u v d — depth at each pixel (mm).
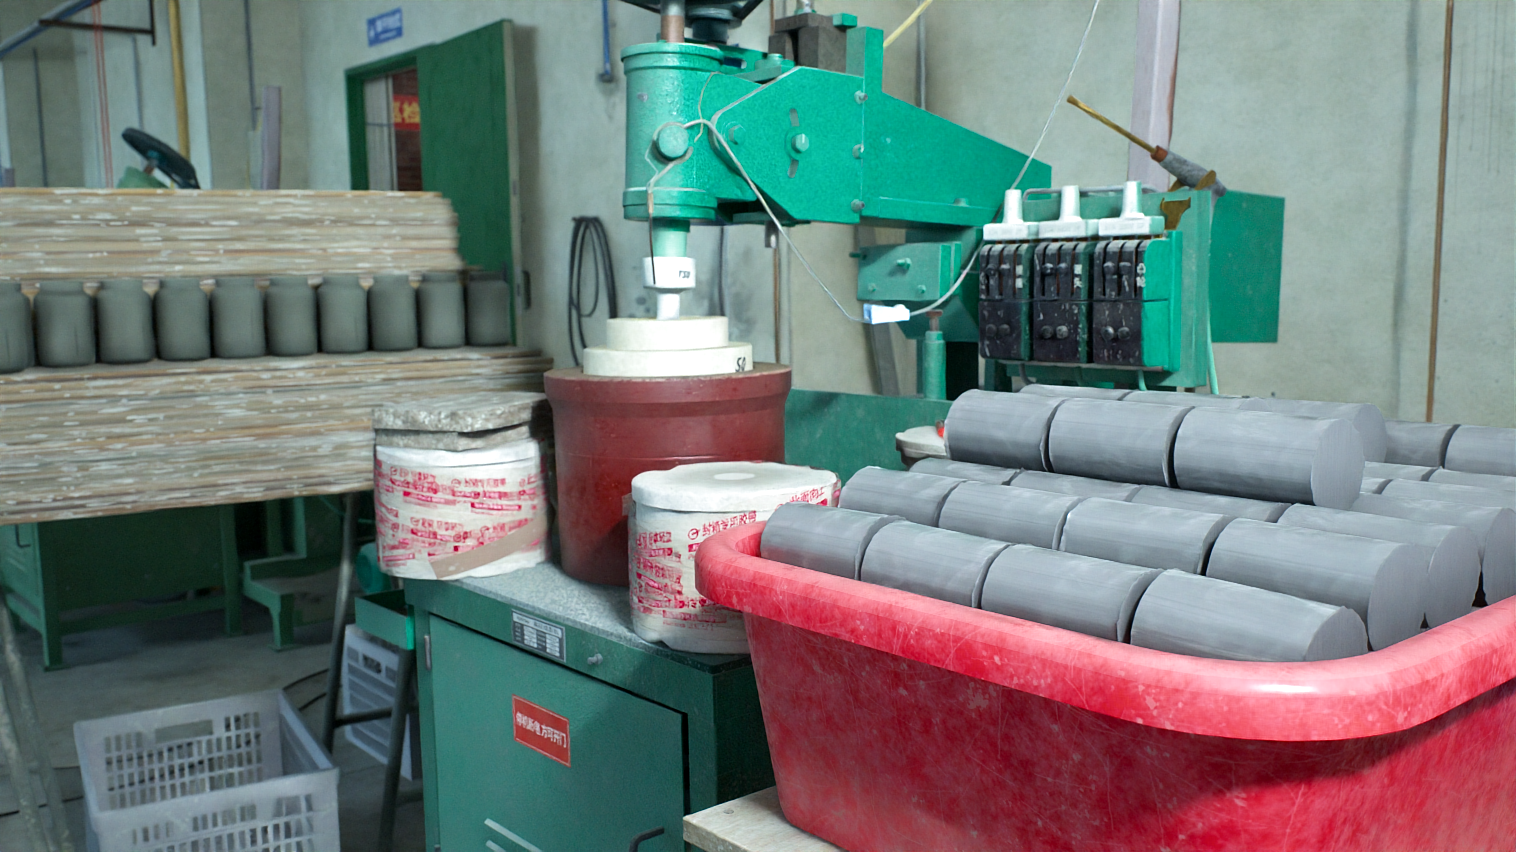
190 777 2628
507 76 4993
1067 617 755
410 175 10673
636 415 1357
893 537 876
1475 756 776
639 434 1360
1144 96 1550
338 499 4245
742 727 1157
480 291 2452
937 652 735
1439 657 647
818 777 898
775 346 3408
